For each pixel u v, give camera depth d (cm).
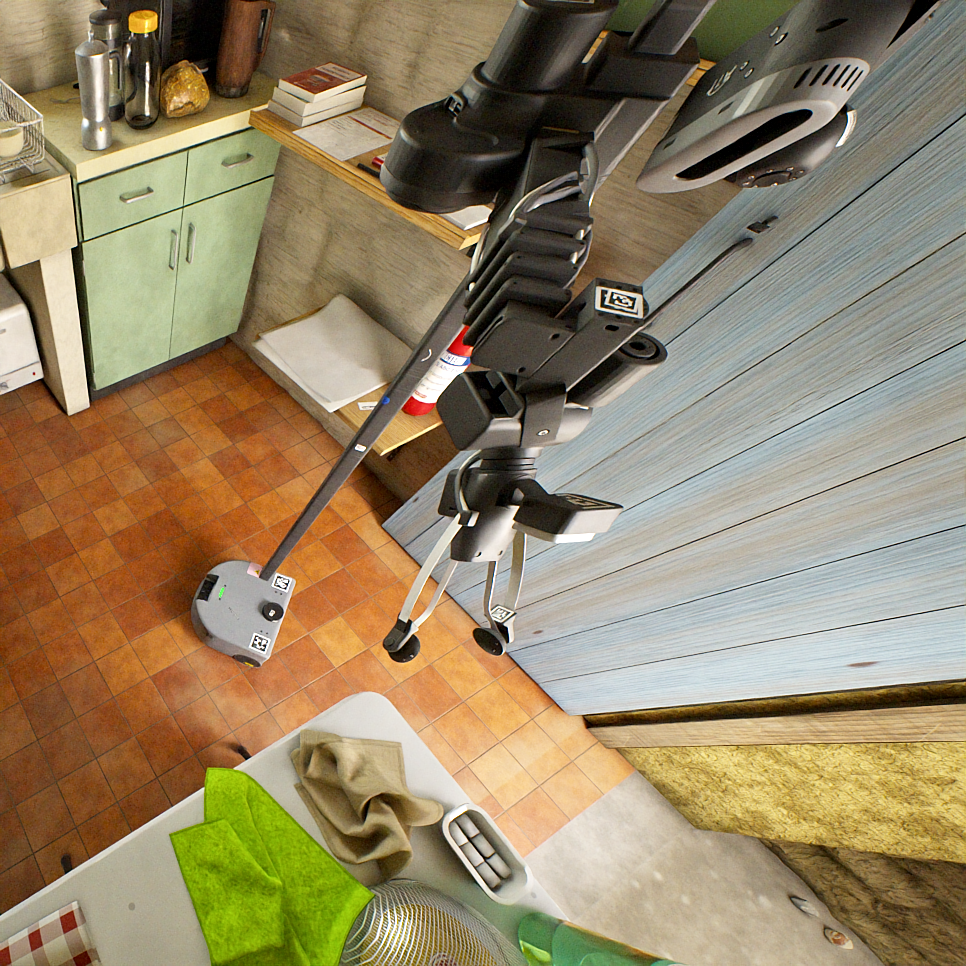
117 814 126.4
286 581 138.2
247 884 56.2
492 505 38.7
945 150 53.3
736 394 75.9
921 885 95.4
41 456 186.0
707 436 81.1
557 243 30.7
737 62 29.7
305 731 64.4
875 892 101.5
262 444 183.6
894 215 57.6
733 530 83.7
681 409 82.4
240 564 141.4
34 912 57.0
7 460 185.8
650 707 110.6
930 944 97.9
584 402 31.2
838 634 78.2
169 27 116.3
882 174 57.1
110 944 55.3
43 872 121.0
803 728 89.4
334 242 143.2
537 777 125.8
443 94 103.2
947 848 81.4
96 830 124.9
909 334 60.4
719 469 81.6
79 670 145.2
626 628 107.2
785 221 64.5
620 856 116.8
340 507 168.4
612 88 36.5
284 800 61.4
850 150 58.2
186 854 58.9
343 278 146.9
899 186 56.5
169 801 127.2
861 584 73.5
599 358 28.5
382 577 154.9
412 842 58.6
